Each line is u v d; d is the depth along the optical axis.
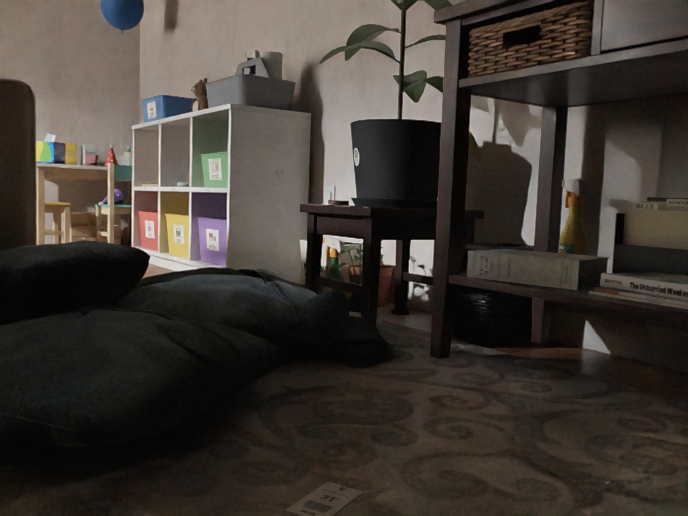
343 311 1.445
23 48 4.089
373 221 1.664
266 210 2.630
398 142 1.752
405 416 1.072
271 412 1.068
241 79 2.535
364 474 0.839
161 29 4.146
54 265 1.093
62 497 0.747
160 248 3.194
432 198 1.829
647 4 1.066
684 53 1.039
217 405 1.094
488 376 1.342
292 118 2.658
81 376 0.792
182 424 0.998
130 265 1.155
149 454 0.879
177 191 3.162
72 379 0.786
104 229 4.157
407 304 2.253
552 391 1.249
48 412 0.746
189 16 3.775
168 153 3.174
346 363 1.379
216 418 1.030
